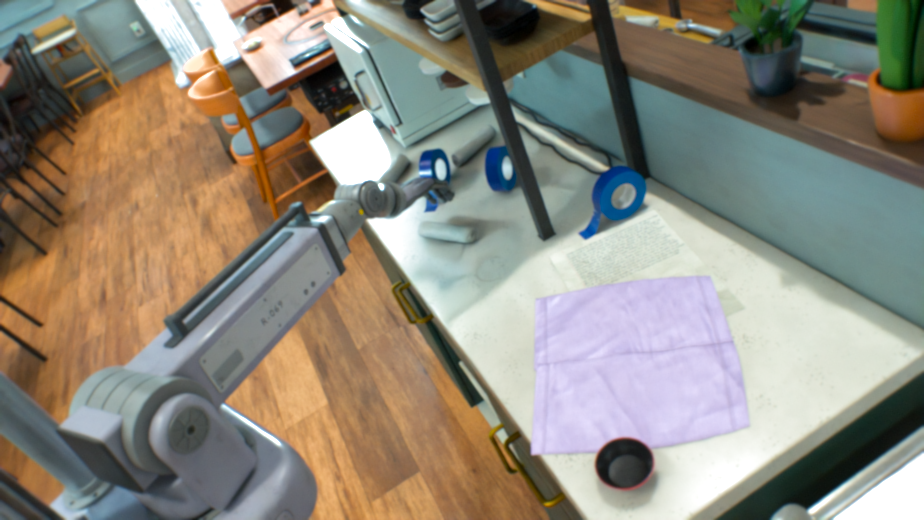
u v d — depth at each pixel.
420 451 2.174
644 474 0.855
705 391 0.918
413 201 1.249
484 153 1.626
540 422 0.976
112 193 4.965
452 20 1.269
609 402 0.960
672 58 1.129
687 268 1.105
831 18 1.627
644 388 0.957
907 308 0.888
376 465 2.194
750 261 1.070
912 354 0.857
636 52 1.191
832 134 0.841
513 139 1.162
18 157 4.958
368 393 2.457
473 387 2.042
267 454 0.901
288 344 2.845
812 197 0.938
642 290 1.100
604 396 0.971
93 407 0.806
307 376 2.647
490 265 1.293
